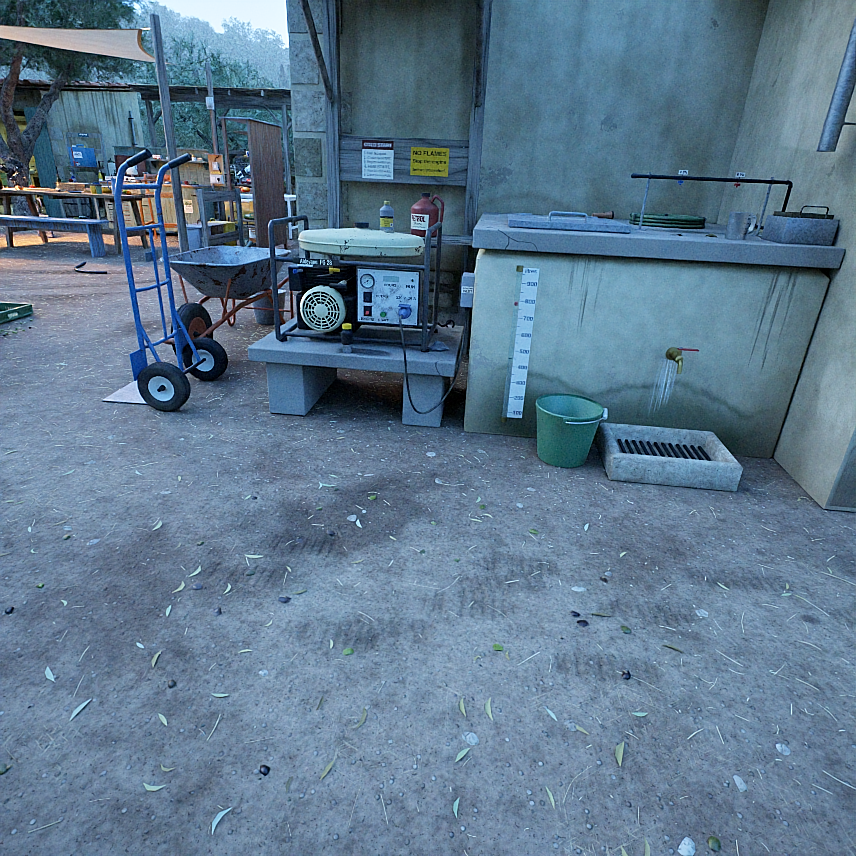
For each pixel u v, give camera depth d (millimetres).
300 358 2653
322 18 3361
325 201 3780
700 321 2402
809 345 2402
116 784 1117
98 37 5953
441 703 1320
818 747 1257
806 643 1547
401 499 2150
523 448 2606
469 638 1510
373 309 2627
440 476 2331
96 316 4528
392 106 3510
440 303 3972
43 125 11220
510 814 1095
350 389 3230
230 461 2369
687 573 1806
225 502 2076
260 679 1360
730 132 3348
